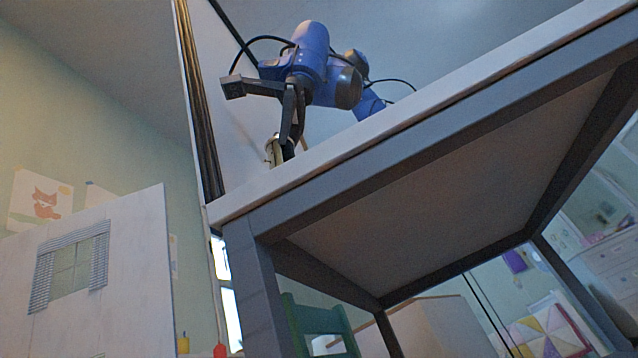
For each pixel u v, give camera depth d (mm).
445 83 358
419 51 2564
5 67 1381
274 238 379
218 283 2037
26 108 1379
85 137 1611
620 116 464
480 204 667
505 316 3197
